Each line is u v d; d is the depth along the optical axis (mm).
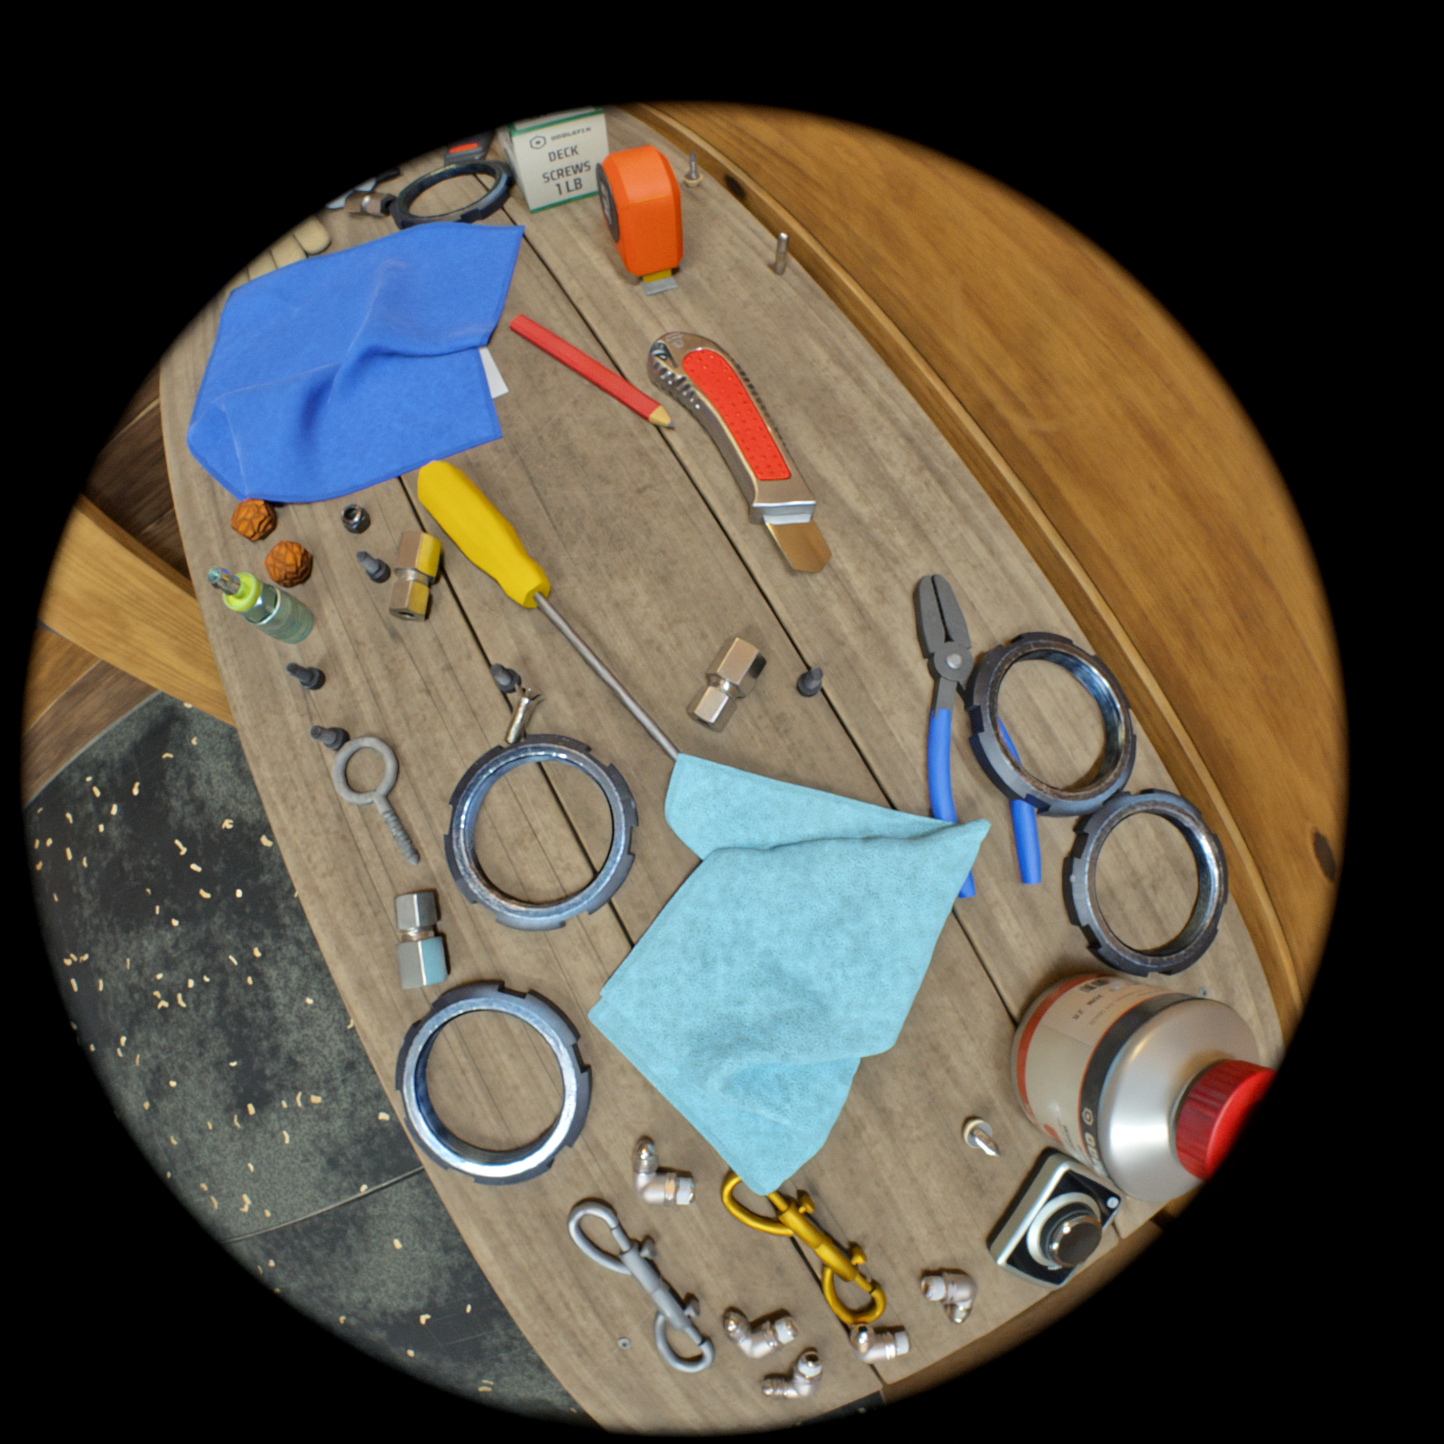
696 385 318
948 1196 265
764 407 317
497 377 344
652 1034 275
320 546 329
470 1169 262
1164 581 286
